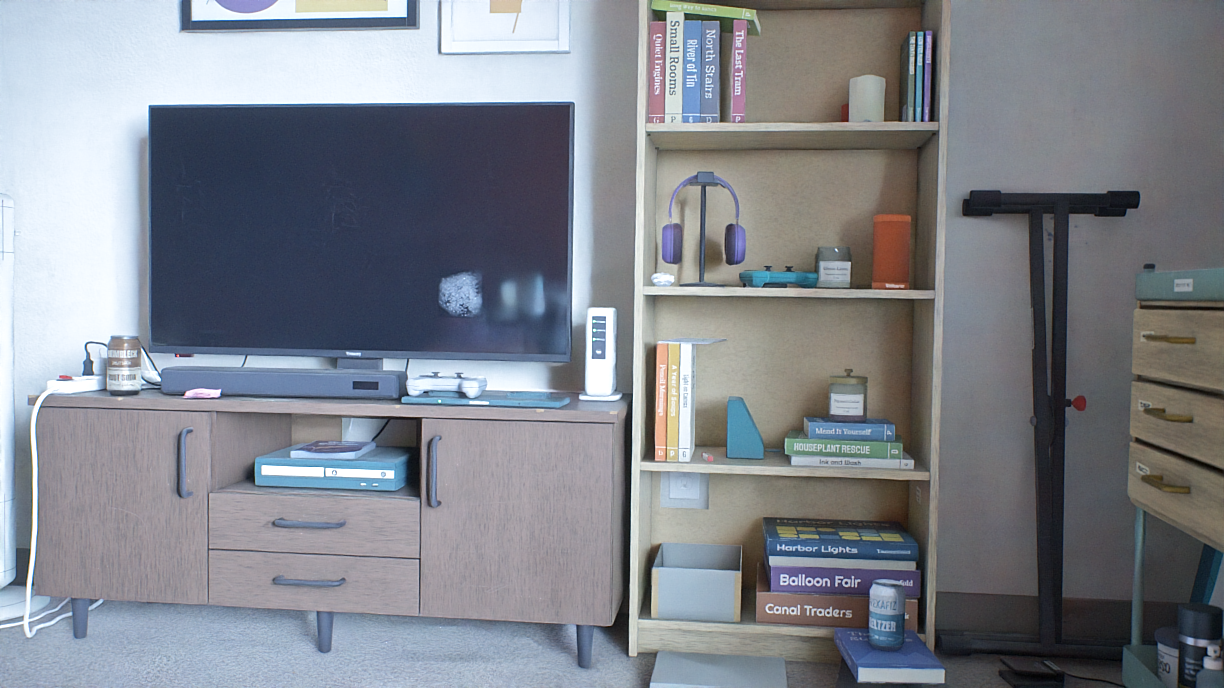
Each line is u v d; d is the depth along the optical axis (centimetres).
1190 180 243.4
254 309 249.4
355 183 245.3
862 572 227.2
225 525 225.3
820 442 230.6
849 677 211.1
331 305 247.0
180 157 250.3
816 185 251.2
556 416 215.2
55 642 234.0
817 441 230.8
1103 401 247.3
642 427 233.7
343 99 267.0
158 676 214.4
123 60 273.7
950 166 249.7
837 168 250.4
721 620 230.2
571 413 214.8
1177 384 172.9
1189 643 172.6
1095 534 248.6
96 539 229.0
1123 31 244.0
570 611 216.9
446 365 266.1
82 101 275.4
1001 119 247.9
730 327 254.8
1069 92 245.9
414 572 220.6
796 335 252.9
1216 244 243.2
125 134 274.3
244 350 250.1
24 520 281.5
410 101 264.9
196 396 227.7
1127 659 188.6
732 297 254.5
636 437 229.1
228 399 225.8
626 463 237.7
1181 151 243.4
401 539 220.7
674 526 258.1
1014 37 246.9
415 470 240.0
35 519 227.4
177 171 250.5
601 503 215.3
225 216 249.4
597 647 236.0
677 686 205.6
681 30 230.2
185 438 222.3
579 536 216.1
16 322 279.8
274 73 268.9
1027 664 218.6
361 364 249.6
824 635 226.1
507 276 241.8
